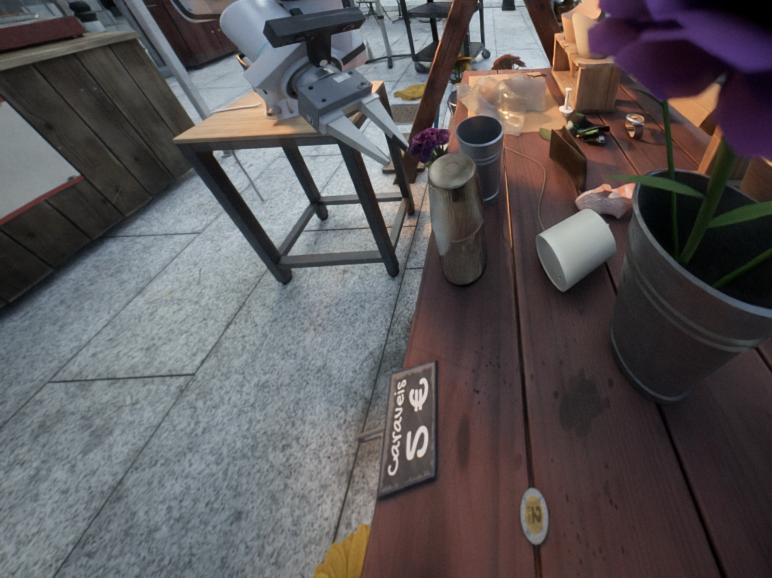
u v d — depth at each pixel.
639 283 0.232
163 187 1.373
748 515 0.225
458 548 0.216
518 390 0.293
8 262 0.932
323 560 0.545
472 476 0.246
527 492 0.236
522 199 0.518
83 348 0.859
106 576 0.538
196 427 0.706
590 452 0.255
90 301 0.979
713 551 0.215
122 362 0.826
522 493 0.237
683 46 0.054
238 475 0.638
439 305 0.366
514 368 0.308
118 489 0.626
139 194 1.280
